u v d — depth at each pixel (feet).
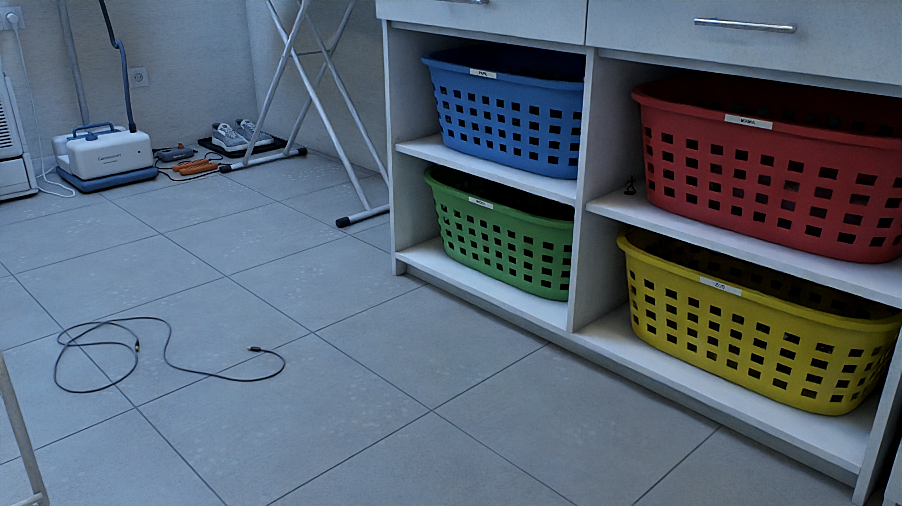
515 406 5.093
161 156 10.373
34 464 3.372
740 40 3.883
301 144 11.207
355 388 5.298
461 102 5.936
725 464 4.543
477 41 6.829
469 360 5.634
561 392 5.244
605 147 5.066
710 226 4.678
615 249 5.580
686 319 4.959
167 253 7.505
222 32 11.100
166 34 10.530
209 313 6.336
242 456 4.625
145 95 10.577
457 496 4.292
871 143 3.750
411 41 6.278
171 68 10.723
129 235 7.947
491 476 4.447
